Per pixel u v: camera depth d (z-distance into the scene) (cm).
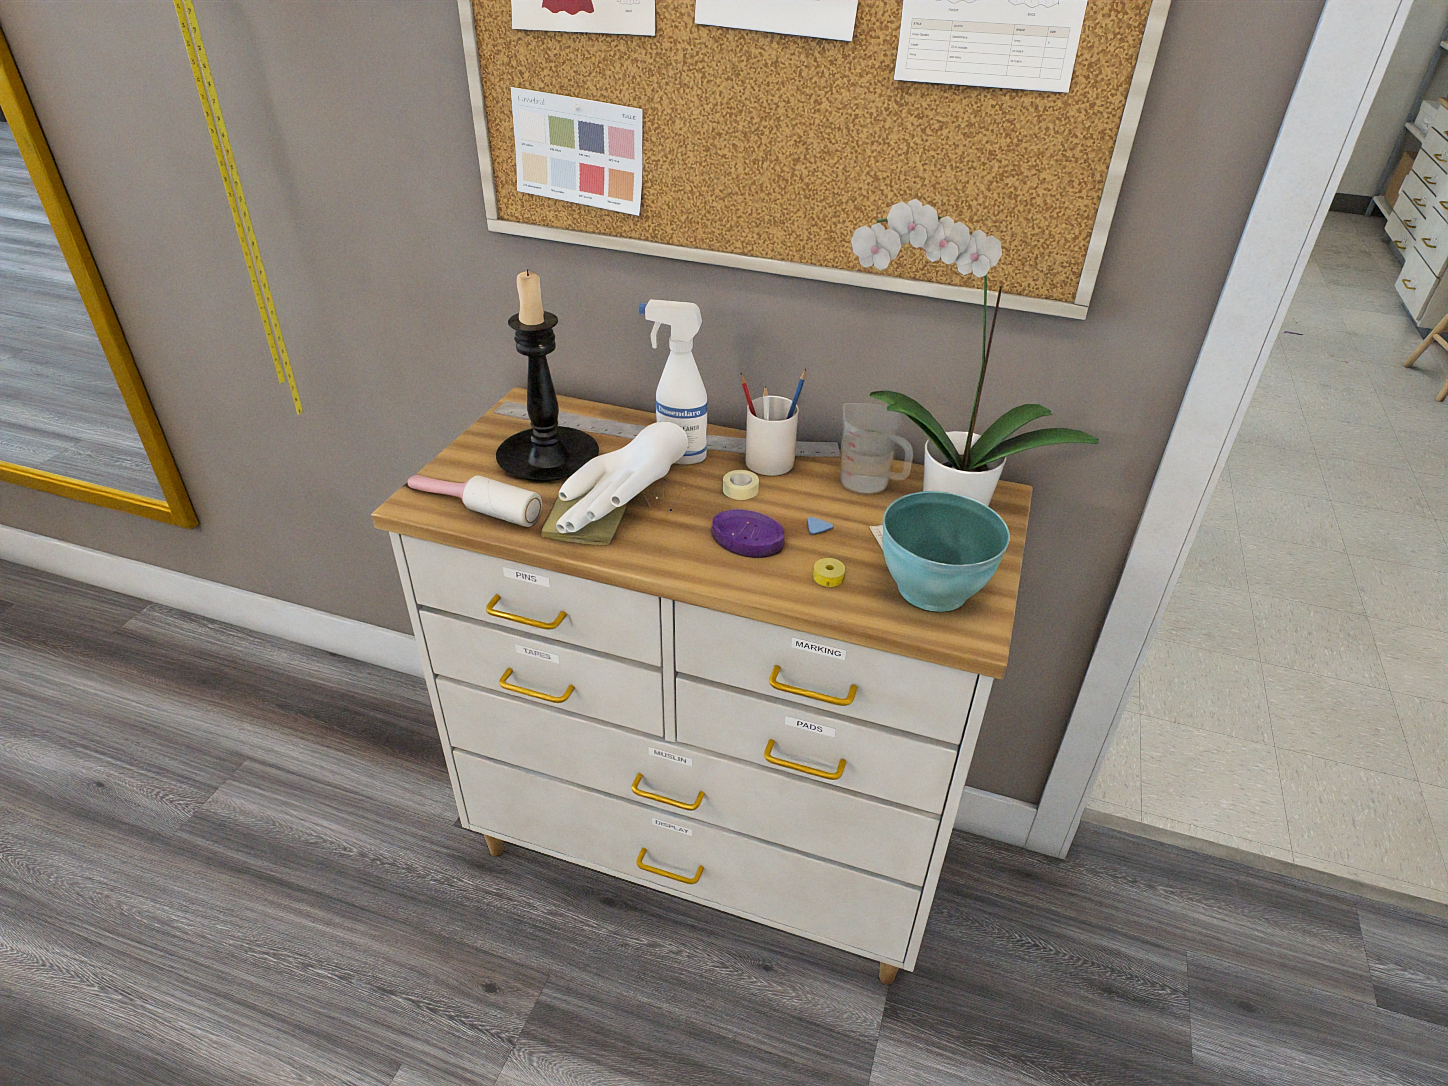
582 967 173.9
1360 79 105.3
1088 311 131.0
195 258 178.1
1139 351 131.9
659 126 133.9
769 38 122.6
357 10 139.7
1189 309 126.6
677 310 135.1
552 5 128.7
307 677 230.8
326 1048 161.2
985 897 187.7
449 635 150.2
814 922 164.2
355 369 181.4
